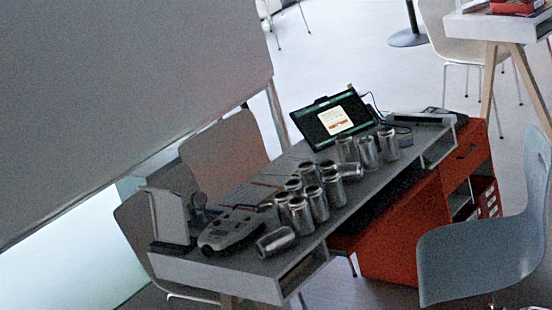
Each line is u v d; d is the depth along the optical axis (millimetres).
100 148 3639
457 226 3300
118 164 3717
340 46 7183
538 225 3112
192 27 3970
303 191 3088
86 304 3909
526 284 3832
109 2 3611
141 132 3797
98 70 3598
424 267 3134
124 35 3684
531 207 3192
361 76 6480
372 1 8164
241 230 2991
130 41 3710
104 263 4209
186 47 3953
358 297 3986
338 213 3090
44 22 3387
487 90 4972
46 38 3400
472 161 3776
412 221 3779
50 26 3409
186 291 3408
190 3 3949
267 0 7731
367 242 3988
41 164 3430
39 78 3391
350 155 3357
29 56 3350
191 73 3989
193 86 4005
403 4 7892
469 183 3777
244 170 4066
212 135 3960
